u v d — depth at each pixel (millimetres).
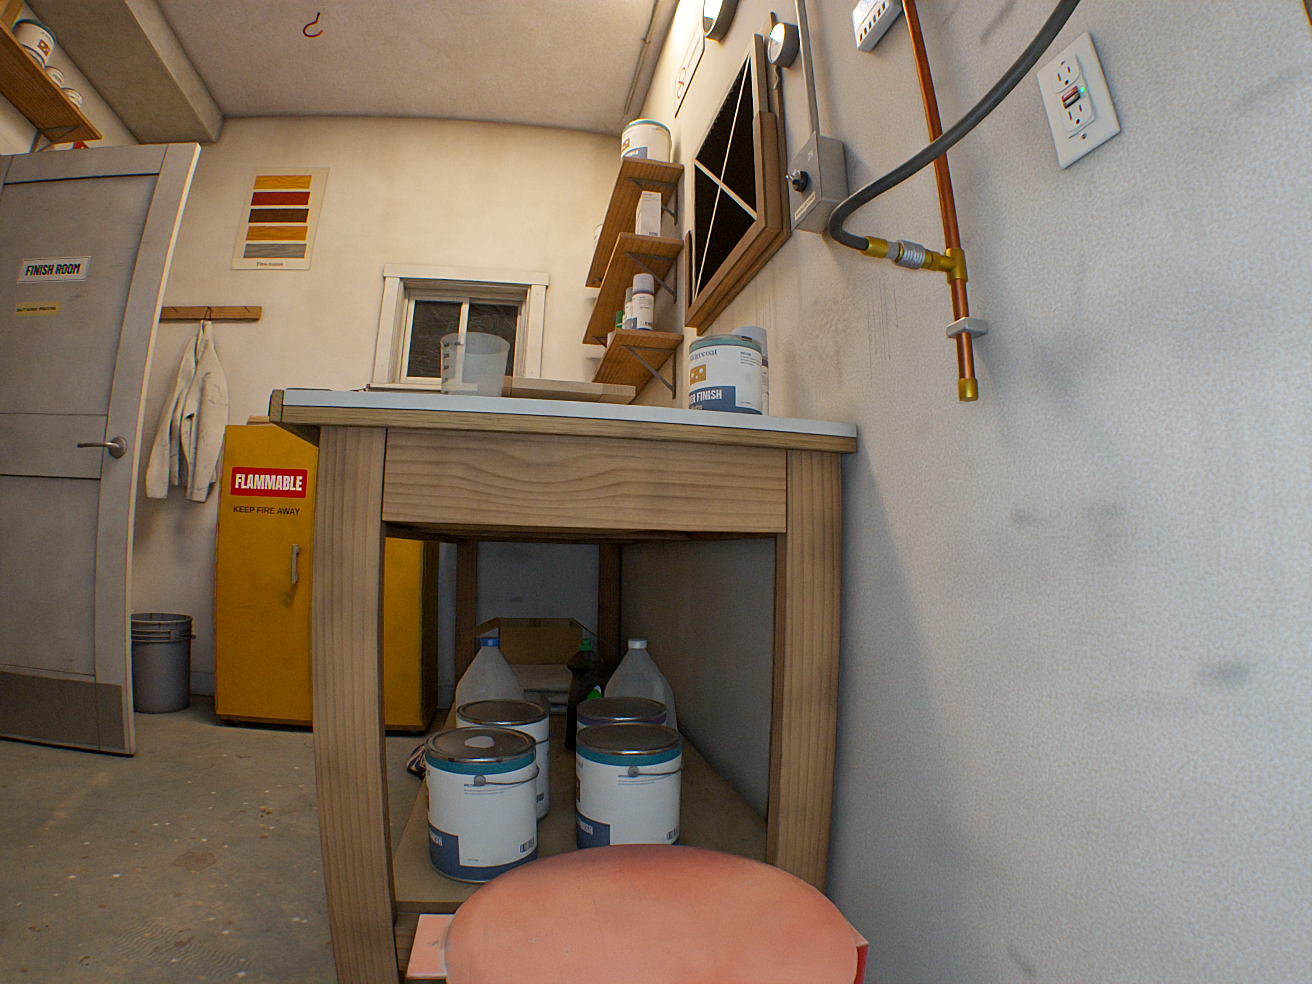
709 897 428
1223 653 316
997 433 555
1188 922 298
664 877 460
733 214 1244
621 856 509
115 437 1498
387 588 2058
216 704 1864
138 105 2022
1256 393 300
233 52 2006
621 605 2603
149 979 624
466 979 329
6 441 1385
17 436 1399
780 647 817
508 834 788
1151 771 358
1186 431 354
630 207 2041
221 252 2389
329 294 2503
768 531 810
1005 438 544
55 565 1421
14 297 1414
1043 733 470
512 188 2737
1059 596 470
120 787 1233
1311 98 231
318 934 850
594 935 373
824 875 788
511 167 2744
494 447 737
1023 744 491
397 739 2007
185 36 1845
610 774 848
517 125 2768
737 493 804
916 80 653
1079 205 439
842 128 845
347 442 695
